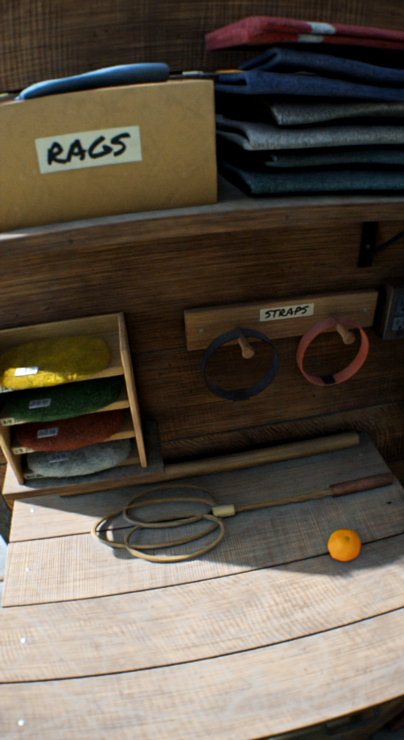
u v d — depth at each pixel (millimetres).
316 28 361
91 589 751
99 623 698
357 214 469
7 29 471
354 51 486
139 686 612
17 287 687
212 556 800
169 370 837
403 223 742
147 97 385
